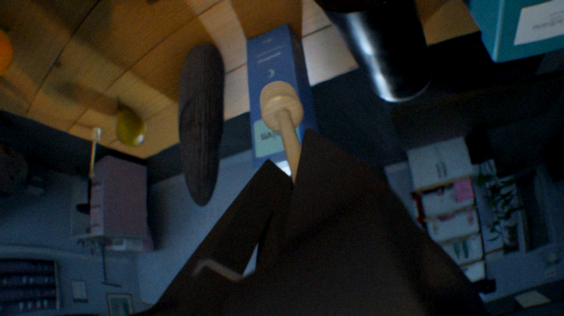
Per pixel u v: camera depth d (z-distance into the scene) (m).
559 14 0.191
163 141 0.665
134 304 3.049
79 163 2.510
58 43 0.297
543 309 3.538
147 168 2.904
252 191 0.087
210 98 0.372
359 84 1.949
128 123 0.494
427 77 0.385
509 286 5.370
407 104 1.934
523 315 3.636
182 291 0.060
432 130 1.670
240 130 2.391
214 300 0.060
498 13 0.204
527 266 5.249
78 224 2.681
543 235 5.783
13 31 0.256
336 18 0.270
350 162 0.051
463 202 2.899
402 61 0.323
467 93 1.315
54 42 0.293
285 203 0.095
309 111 0.360
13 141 1.792
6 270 1.809
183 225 3.017
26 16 0.243
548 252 5.023
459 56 1.428
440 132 1.713
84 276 2.557
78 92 0.419
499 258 5.734
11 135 1.701
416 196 3.321
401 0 0.241
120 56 0.372
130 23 0.318
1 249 1.812
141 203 2.500
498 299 5.351
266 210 0.087
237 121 2.242
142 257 3.282
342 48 0.441
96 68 0.379
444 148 2.815
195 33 0.369
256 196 0.087
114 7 0.282
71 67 0.354
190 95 0.370
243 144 2.658
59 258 2.329
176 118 0.576
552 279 4.794
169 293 0.065
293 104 0.145
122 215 2.276
